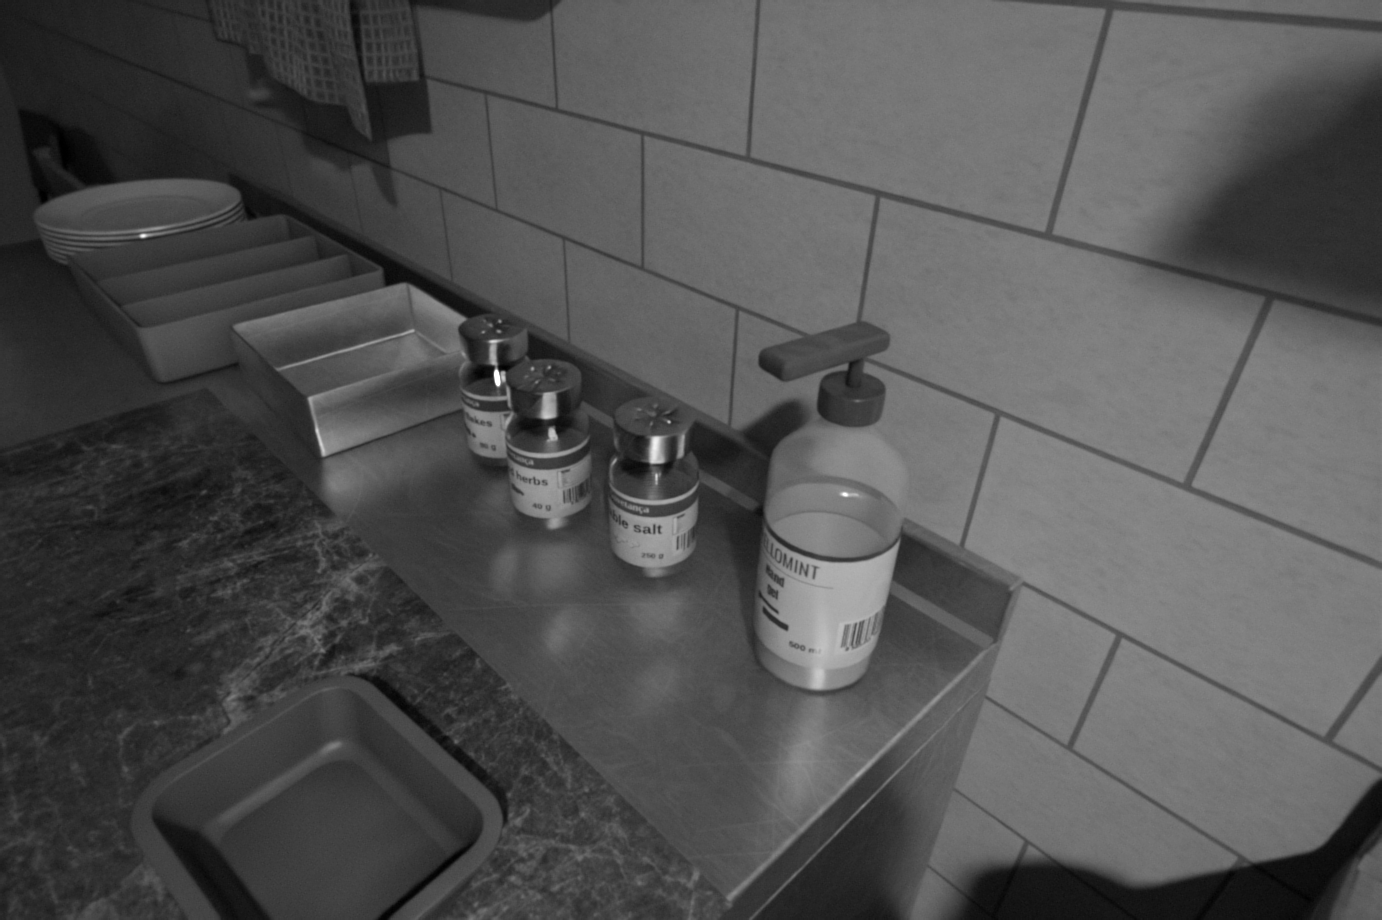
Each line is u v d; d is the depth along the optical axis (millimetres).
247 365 784
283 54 817
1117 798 536
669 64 577
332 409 696
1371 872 416
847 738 480
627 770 459
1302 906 471
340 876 400
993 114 431
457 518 646
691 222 620
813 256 549
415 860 407
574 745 472
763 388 630
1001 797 611
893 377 539
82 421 755
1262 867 480
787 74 511
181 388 810
